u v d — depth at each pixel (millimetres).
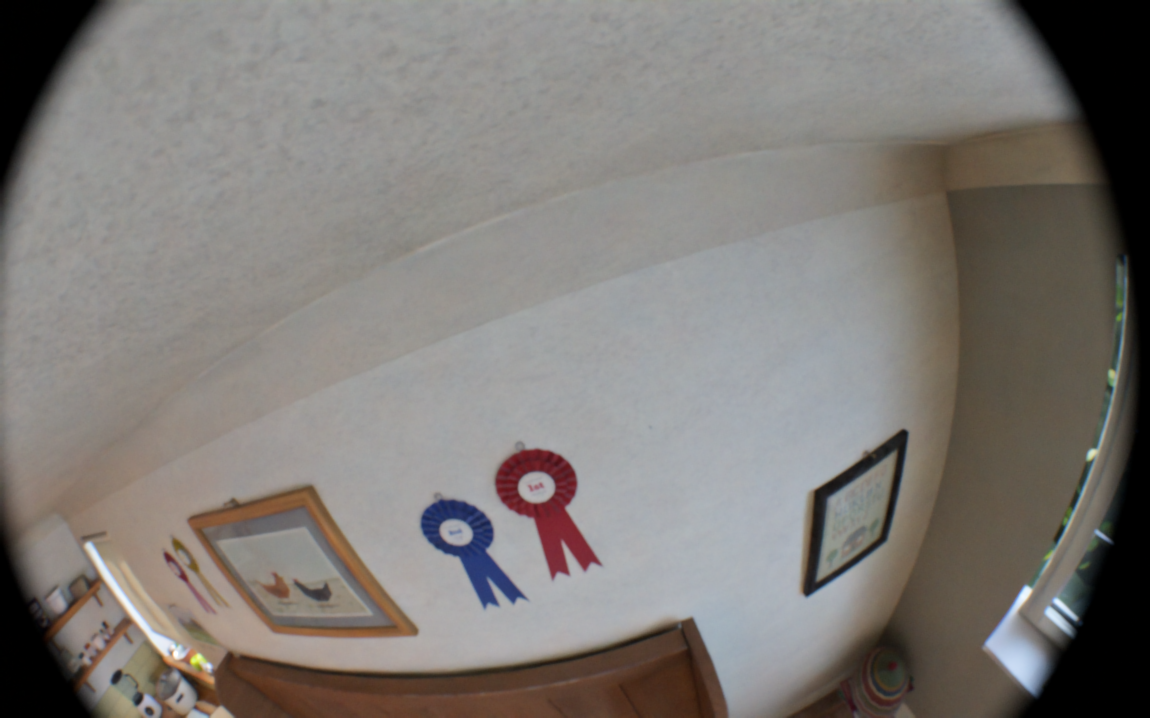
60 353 51
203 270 112
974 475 473
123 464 423
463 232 318
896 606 762
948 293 474
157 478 461
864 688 582
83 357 72
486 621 561
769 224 425
